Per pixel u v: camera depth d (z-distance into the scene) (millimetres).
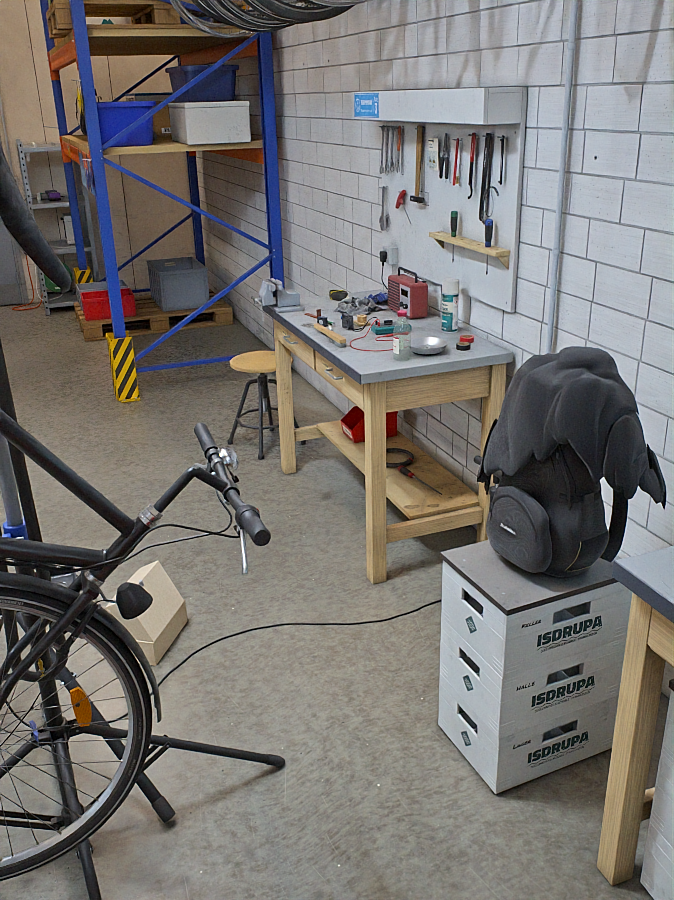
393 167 3739
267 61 4904
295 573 3321
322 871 2045
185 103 4887
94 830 1772
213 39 5152
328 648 2866
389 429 3959
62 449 4565
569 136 2591
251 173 5972
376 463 3037
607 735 2360
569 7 2494
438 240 3399
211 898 1984
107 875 2051
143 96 6527
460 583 2208
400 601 3119
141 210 7955
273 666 2784
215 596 3183
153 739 2135
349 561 3395
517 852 2081
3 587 1551
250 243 6305
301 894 1988
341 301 3727
